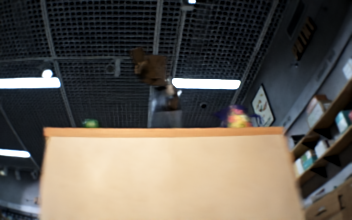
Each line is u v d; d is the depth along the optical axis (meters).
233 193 0.630
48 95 4.513
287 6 3.401
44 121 5.131
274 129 0.768
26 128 5.234
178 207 0.594
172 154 0.678
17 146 5.889
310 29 2.739
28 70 3.915
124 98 4.802
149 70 0.870
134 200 0.590
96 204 0.570
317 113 2.533
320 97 2.588
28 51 3.614
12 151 6.029
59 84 4.260
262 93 4.300
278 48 3.759
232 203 0.613
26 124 5.107
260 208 0.611
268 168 0.684
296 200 0.631
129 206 0.580
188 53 4.084
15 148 5.930
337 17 2.352
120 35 3.644
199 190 0.626
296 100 3.314
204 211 0.594
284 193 0.641
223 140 0.723
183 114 5.546
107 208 0.569
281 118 3.705
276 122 3.850
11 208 6.131
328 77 2.630
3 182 6.629
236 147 0.714
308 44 2.859
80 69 4.076
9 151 6.012
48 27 3.321
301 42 2.975
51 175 0.594
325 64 2.635
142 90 4.635
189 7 2.288
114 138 0.684
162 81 0.832
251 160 0.694
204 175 0.652
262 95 4.300
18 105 4.584
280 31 3.669
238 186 0.643
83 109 4.917
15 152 6.078
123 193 0.597
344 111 2.146
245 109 0.886
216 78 4.561
